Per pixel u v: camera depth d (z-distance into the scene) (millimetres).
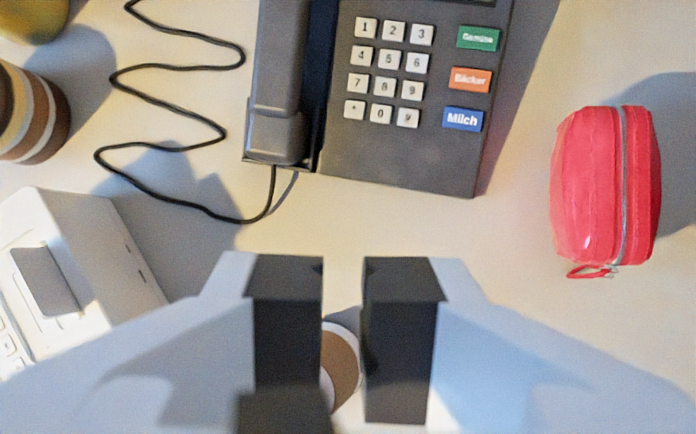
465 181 402
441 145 399
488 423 54
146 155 459
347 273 427
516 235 409
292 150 394
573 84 409
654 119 399
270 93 381
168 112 458
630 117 327
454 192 405
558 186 356
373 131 407
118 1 471
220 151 449
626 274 396
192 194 451
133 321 51
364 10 388
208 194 448
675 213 393
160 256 452
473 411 56
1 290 374
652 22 403
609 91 405
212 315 53
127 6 466
